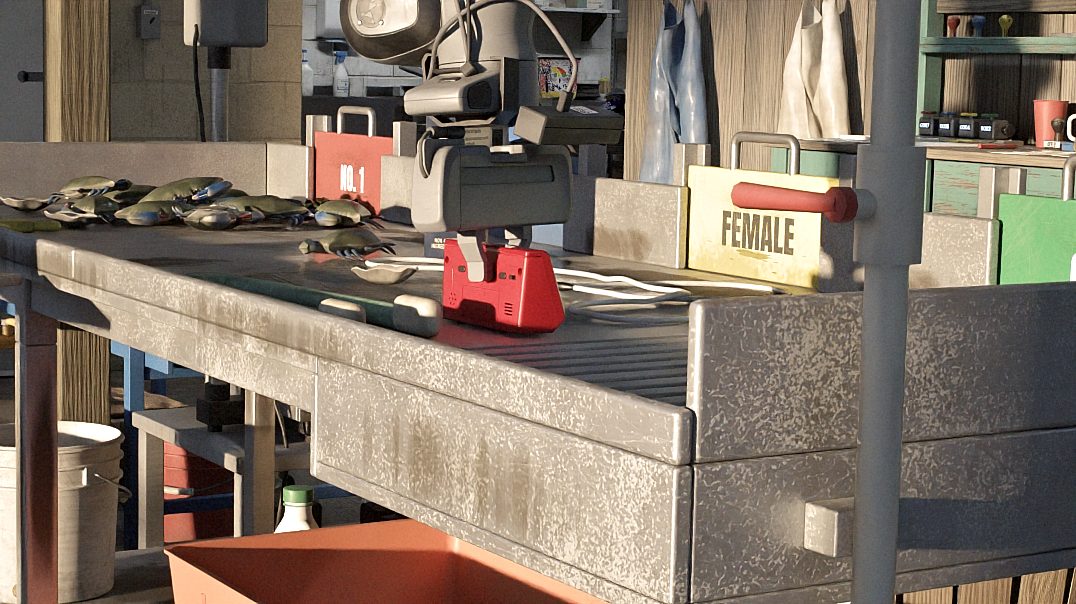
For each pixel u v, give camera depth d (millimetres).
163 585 3137
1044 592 2332
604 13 12719
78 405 3416
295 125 7377
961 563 1346
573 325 1872
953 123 5218
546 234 2701
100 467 3014
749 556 1249
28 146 3202
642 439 1241
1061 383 1376
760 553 1254
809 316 1253
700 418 1218
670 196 2423
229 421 3794
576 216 2602
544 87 12259
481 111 1751
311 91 11768
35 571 2394
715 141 6317
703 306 1211
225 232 2786
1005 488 1359
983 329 1332
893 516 1231
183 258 2413
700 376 1215
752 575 1252
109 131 3392
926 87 5396
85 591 3034
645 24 6616
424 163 1730
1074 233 1899
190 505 4291
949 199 4670
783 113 5866
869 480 1227
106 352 3432
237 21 3620
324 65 12009
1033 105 5160
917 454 1314
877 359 1217
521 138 1784
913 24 1196
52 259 2193
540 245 2705
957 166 4643
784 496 1259
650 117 6429
